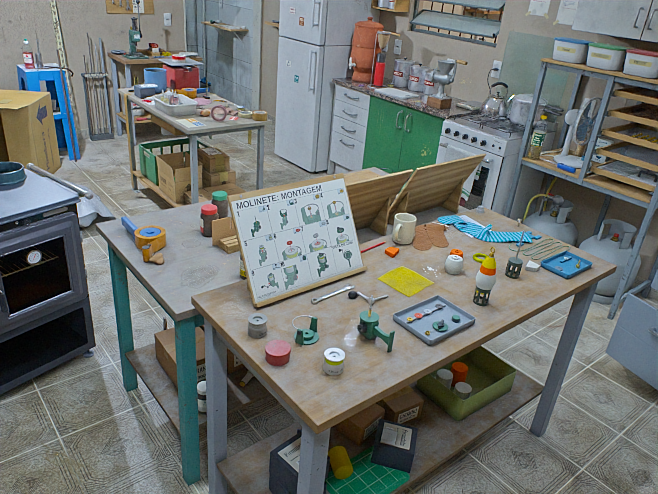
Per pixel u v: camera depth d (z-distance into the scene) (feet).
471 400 6.997
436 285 5.912
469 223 7.400
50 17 16.138
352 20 15.275
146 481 6.741
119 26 17.412
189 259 6.384
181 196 12.766
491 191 11.887
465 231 7.161
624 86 11.185
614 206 11.895
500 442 7.758
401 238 6.671
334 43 15.208
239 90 22.863
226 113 11.554
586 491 7.126
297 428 6.737
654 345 8.403
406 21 15.180
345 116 15.620
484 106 12.638
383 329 5.121
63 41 16.601
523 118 11.978
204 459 7.100
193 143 11.204
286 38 16.005
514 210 12.696
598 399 8.723
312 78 15.471
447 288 5.874
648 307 8.407
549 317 10.731
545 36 12.226
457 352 4.930
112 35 17.390
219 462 6.199
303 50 15.499
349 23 15.252
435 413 7.151
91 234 12.276
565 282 6.195
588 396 8.768
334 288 5.695
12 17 15.559
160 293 5.713
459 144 12.264
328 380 4.440
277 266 5.423
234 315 5.133
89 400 7.852
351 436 6.595
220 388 5.763
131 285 10.574
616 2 10.038
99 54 17.377
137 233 6.475
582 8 10.525
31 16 15.833
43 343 8.601
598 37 11.360
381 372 4.578
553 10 11.956
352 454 6.448
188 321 5.685
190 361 5.924
